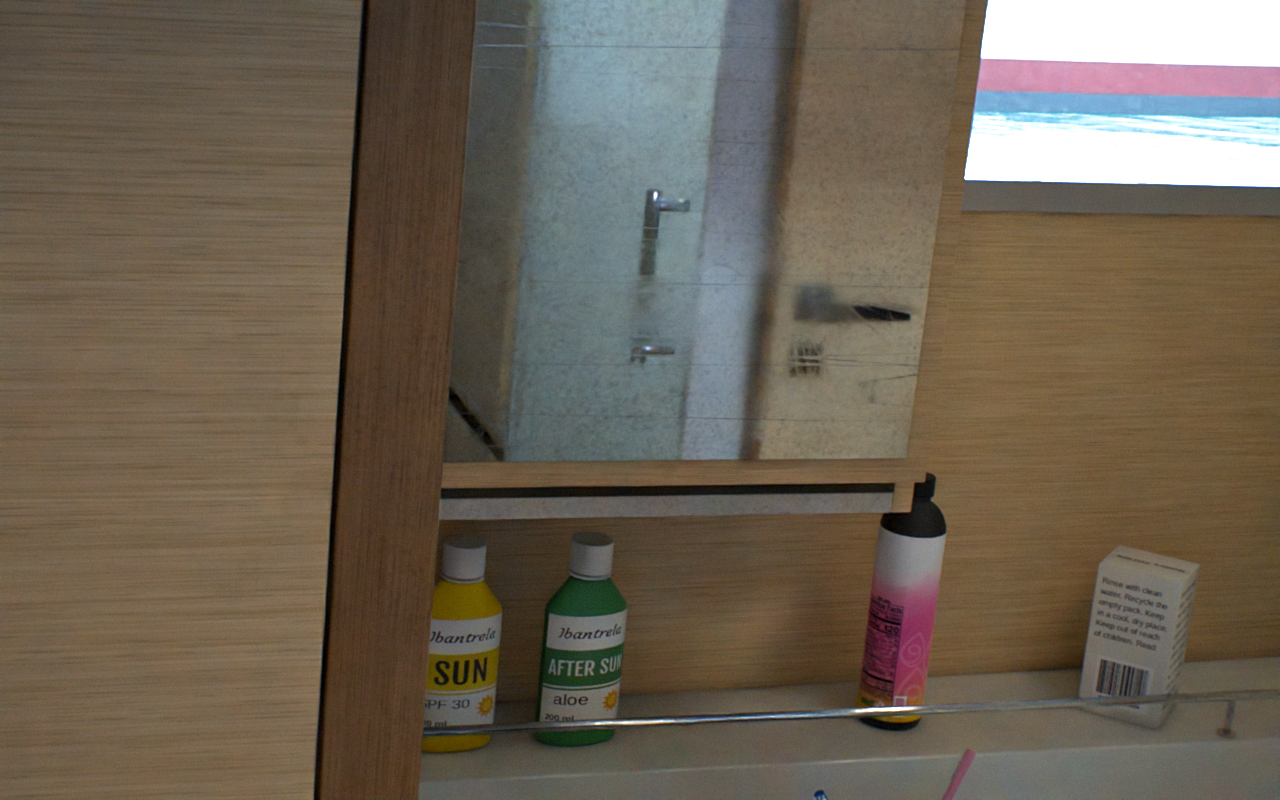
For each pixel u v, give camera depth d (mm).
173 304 930
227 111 914
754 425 1704
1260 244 2056
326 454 967
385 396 1012
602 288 1639
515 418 1648
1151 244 2019
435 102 980
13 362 918
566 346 1643
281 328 946
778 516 1976
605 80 1595
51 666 959
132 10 893
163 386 939
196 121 912
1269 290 2073
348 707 1049
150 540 956
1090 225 1993
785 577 1995
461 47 977
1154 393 2064
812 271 1682
